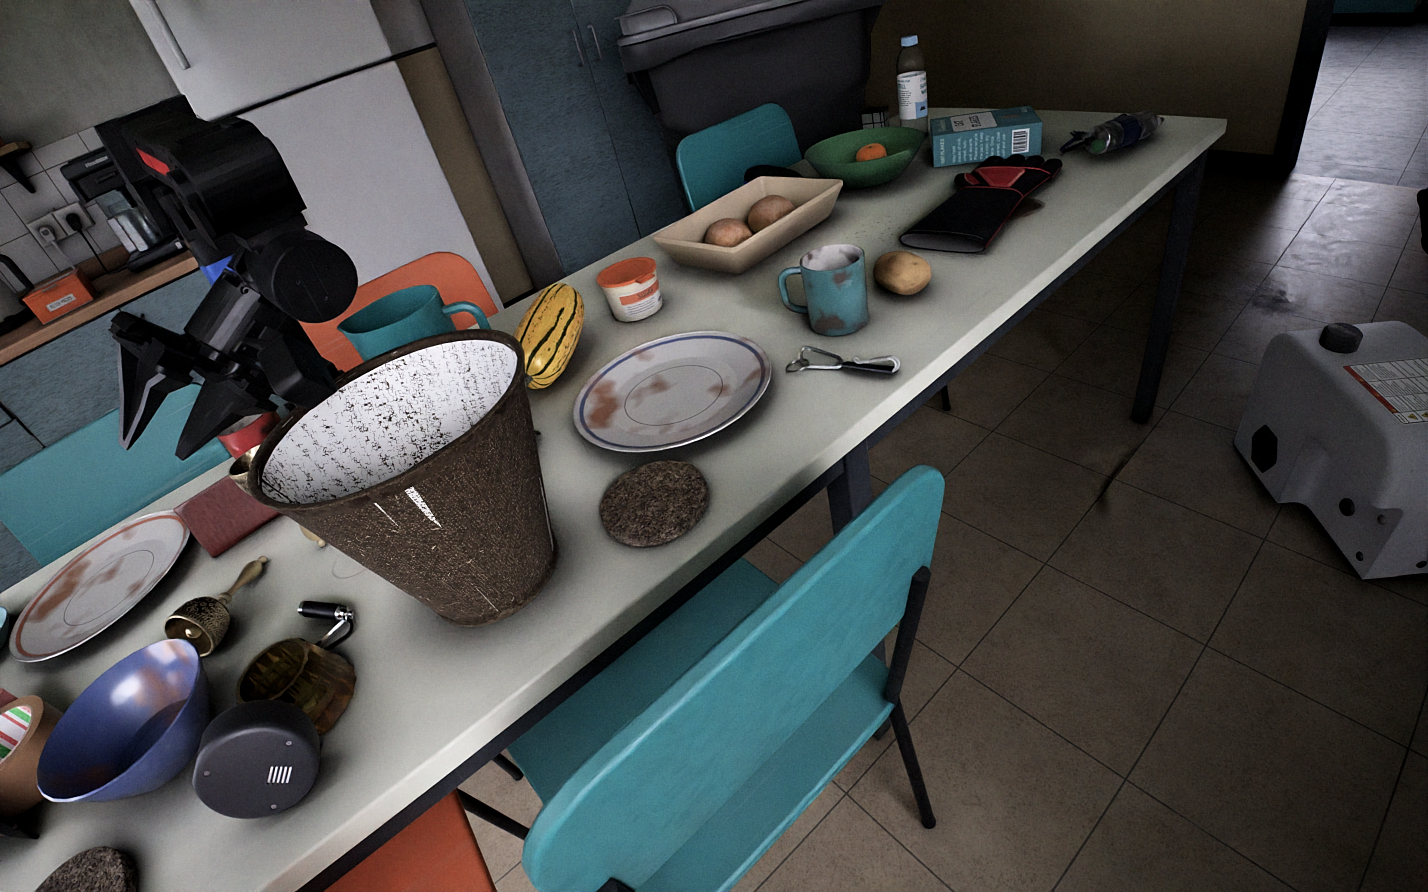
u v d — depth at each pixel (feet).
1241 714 3.248
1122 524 4.451
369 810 1.432
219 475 2.952
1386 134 8.650
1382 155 8.121
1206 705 3.341
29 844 1.489
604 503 2.061
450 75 8.043
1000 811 3.208
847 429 2.152
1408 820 2.628
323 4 5.461
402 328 2.218
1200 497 4.457
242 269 1.488
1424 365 3.358
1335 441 3.502
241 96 5.329
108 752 1.623
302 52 5.504
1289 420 3.939
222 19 5.021
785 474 2.044
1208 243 7.229
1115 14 8.652
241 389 1.645
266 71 5.380
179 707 1.755
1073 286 7.128
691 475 2.074
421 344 1.881
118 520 3.179
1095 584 4.131
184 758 1.563
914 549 1.629
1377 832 2.634
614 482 2.139
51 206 5.982
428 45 7.835
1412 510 3.168
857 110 6.405
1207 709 3.323
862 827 3.313
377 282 3.707
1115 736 3.351
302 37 5.458
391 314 2.511
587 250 8.719
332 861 1.411
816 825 3.375
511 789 3.917
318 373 1.535
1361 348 3.603
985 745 3.500
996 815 3.197
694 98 6.134
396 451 1.941
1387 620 3.392
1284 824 2.787
